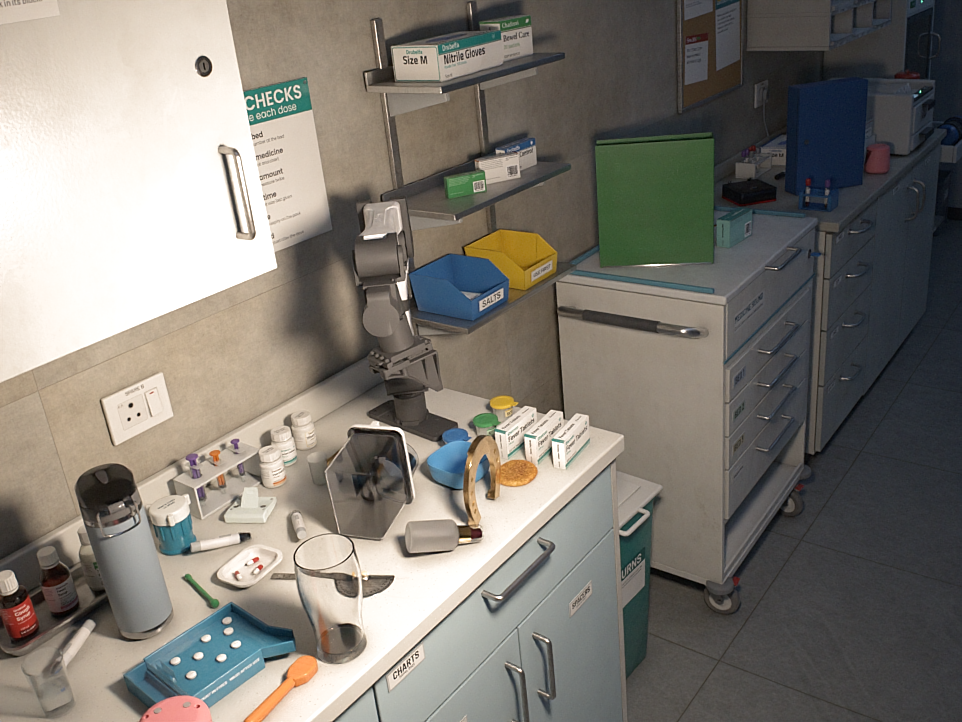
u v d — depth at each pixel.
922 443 3.276
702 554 2.466
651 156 2.271
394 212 1.633
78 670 1.284
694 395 2.294
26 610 1.337
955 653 2.344
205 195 1.249
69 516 1.521
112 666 1.287
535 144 2.178
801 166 3.045
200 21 1.198
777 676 2.343
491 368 2.419
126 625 1.317
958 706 2.185
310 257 1.848
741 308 2.249
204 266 1.266
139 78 1.144
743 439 2.392
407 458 1.555
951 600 2.527
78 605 1.418
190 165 1.223
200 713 1.067
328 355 1.934
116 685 1.251
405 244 1.716
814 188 3.087
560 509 1.633
